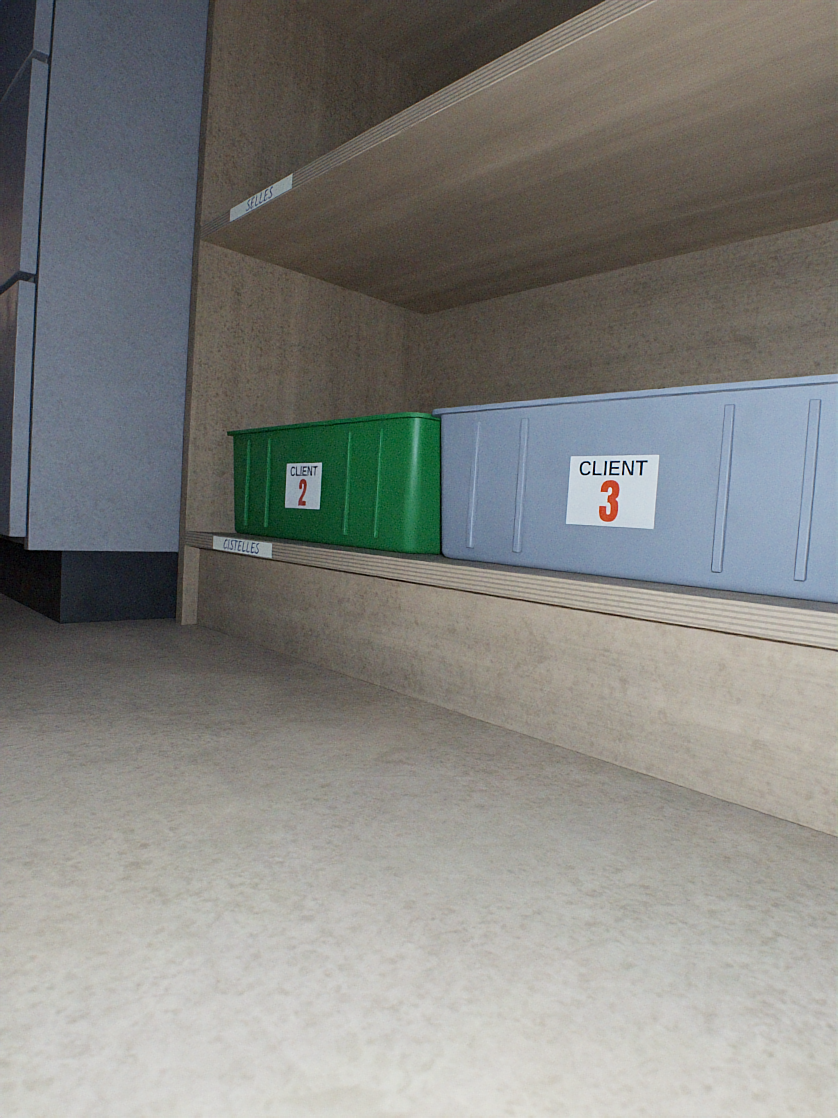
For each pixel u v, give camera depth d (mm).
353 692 605
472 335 1044
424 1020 211
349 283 987
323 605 694
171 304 884
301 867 300
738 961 249
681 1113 179
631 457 481
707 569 450
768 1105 183
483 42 972
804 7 406
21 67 784
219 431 895
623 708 453
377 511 676
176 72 858
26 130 756
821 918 280
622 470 486
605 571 504
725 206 675
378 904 275
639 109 527
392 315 1074
